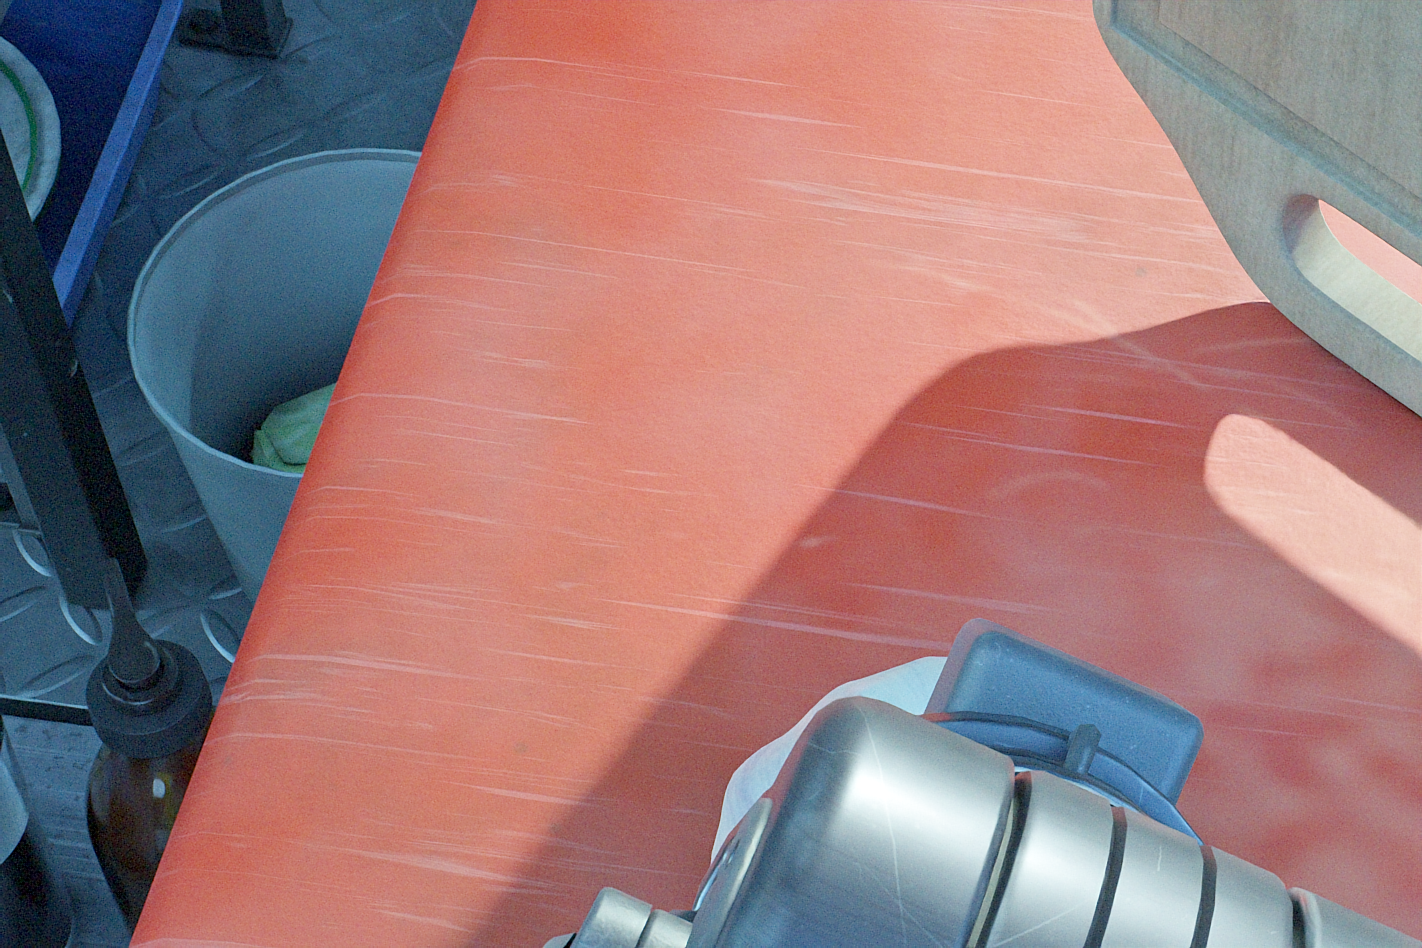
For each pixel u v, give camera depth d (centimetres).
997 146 70.5
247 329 126.5
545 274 67.3
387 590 62.3
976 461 65.3
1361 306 66.2
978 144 70.5
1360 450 66.3
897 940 28.4
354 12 147.4
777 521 64.0
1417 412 66.5
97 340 135.1
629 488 64.2
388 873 58.7
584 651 61.9
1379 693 62.8
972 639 41.2
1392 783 61.6
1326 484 65.7
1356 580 64.3
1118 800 37.9
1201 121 65.3
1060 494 65.0
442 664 61.4
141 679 103.9
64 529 123.0
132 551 126.6
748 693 61.6
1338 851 60.6
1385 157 62.0
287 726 60.4
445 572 62.7
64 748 123.5
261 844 58.8
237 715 60.8
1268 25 61.9
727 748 60.9
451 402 65.1
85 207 131.7
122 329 135.6
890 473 65.0
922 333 67.2
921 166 69.9
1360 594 64.1
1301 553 64.6
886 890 28.6
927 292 67.9
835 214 68.9
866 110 70.8
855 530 64.1
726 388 65.9
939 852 29.1
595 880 59.0
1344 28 60.5
